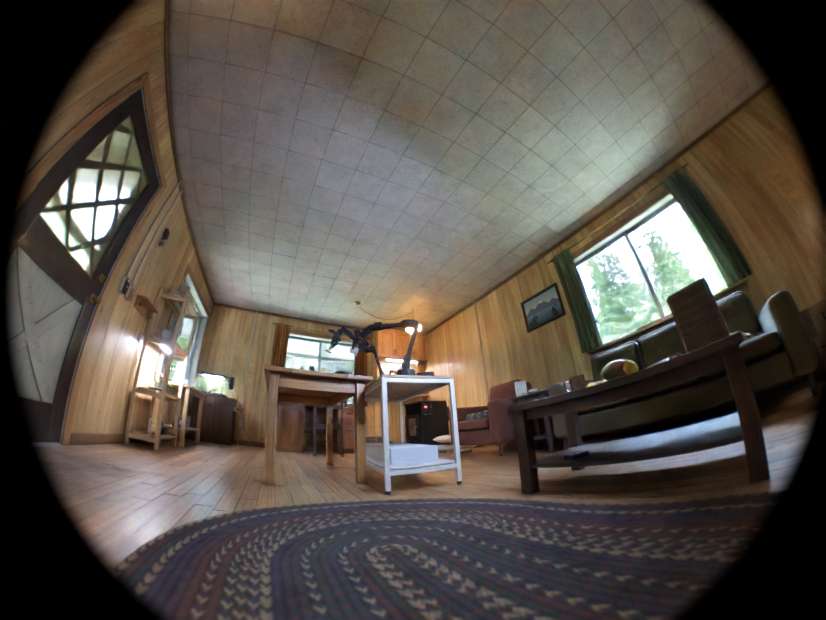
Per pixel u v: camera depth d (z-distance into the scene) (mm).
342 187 2285
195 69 1067
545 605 246
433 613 271
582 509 623
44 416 516
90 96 516
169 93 1125
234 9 824
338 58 1274
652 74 1187
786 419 460
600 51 1148
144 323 1694
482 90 1538
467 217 2747
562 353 2875
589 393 841
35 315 516
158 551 281
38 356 526
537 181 2301
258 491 1026
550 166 2133
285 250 3003
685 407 1071
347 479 1605
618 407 1478
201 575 268
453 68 1395
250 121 1550
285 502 925
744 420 371
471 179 2296
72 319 794
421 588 353
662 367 626
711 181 1497
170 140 1430
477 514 790
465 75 1439
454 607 284
